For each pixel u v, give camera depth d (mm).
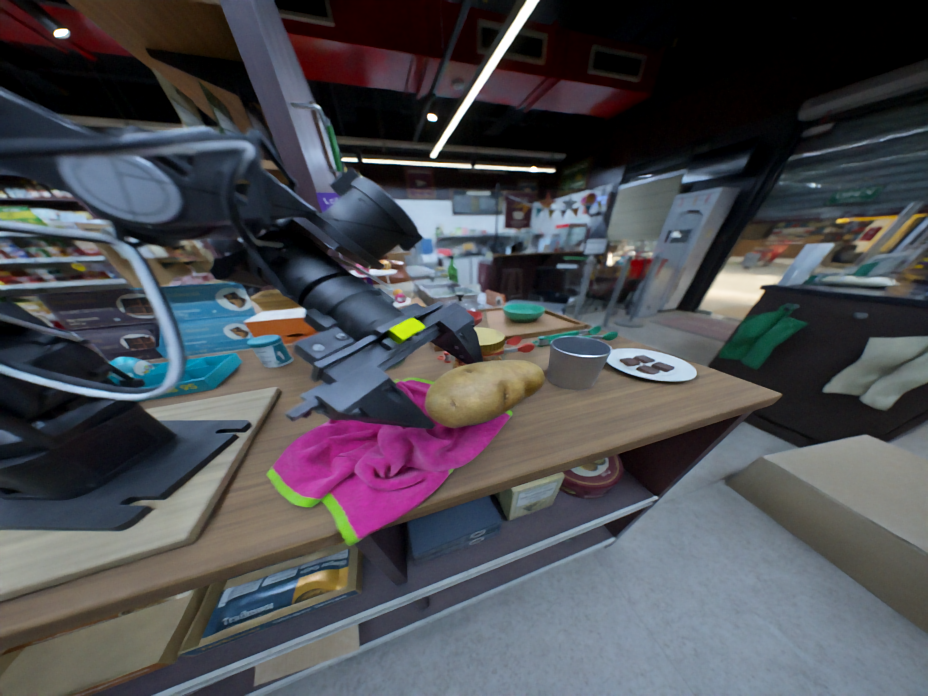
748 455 1084
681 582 691
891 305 828
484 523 447
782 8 2035
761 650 573
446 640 603
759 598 656
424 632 617
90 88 2924
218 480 225
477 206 4899
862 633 593
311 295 180
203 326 548
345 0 1639
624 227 3688
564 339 388
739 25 2263
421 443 212
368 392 154
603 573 715
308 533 191
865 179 1903
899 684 525
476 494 228
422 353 506
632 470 593
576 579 705
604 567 728
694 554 751
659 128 3026
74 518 188
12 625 148
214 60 518
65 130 114
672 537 796
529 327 626
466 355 243
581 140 4066
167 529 186
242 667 355
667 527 824
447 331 232
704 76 2553
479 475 234
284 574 403
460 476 234
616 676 546
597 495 535
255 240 160
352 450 258
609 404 329
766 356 1088
